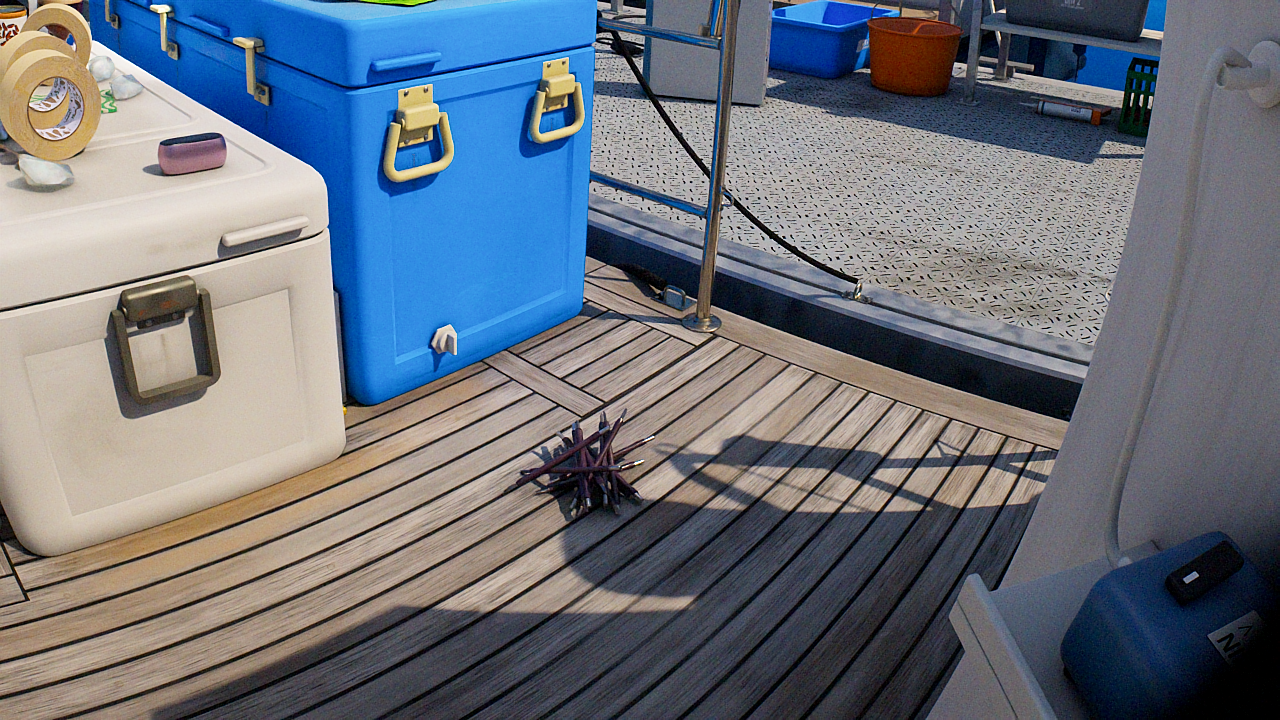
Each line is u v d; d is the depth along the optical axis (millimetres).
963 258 1653
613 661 700
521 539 904
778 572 823
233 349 918
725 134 1391
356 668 675
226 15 1340
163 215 847
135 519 822
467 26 1216
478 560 863
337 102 1114
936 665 627
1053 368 1186
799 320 1556
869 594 761
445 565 852
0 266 711
